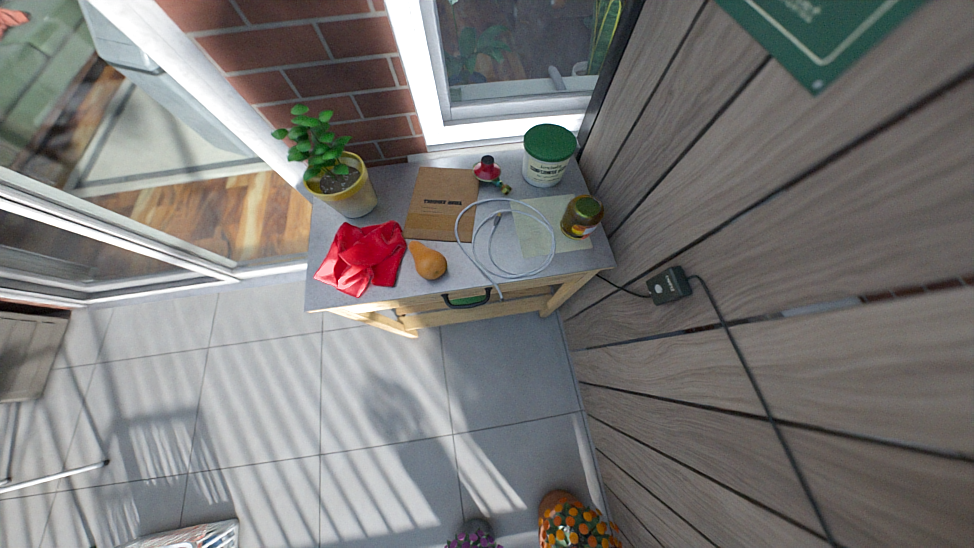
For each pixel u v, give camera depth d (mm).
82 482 1078
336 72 532
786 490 342
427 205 685
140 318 1357
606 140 657
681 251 495
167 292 1400
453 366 1310
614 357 818
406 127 691
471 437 1195
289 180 834
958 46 170
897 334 224
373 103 612
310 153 526
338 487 1108
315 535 1041
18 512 1028
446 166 739
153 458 1123
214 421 1188
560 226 663
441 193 699
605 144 665
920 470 219
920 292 746
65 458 1109
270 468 1126
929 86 186
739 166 345
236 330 1348
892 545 242
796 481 328
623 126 578
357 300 594
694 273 456
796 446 323
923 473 217
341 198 571
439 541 1046
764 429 364
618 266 712
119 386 1229
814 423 300
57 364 1258
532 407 1247
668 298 496
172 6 391
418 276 618
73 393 1210
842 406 271
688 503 553
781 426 340
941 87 183
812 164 267
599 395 987
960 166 179
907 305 216
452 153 788
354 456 1154
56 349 1267
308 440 1172
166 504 1061
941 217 191
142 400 1210
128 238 950
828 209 260
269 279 1448
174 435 1160
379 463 1147
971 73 174
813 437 303
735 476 423
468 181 715
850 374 261
